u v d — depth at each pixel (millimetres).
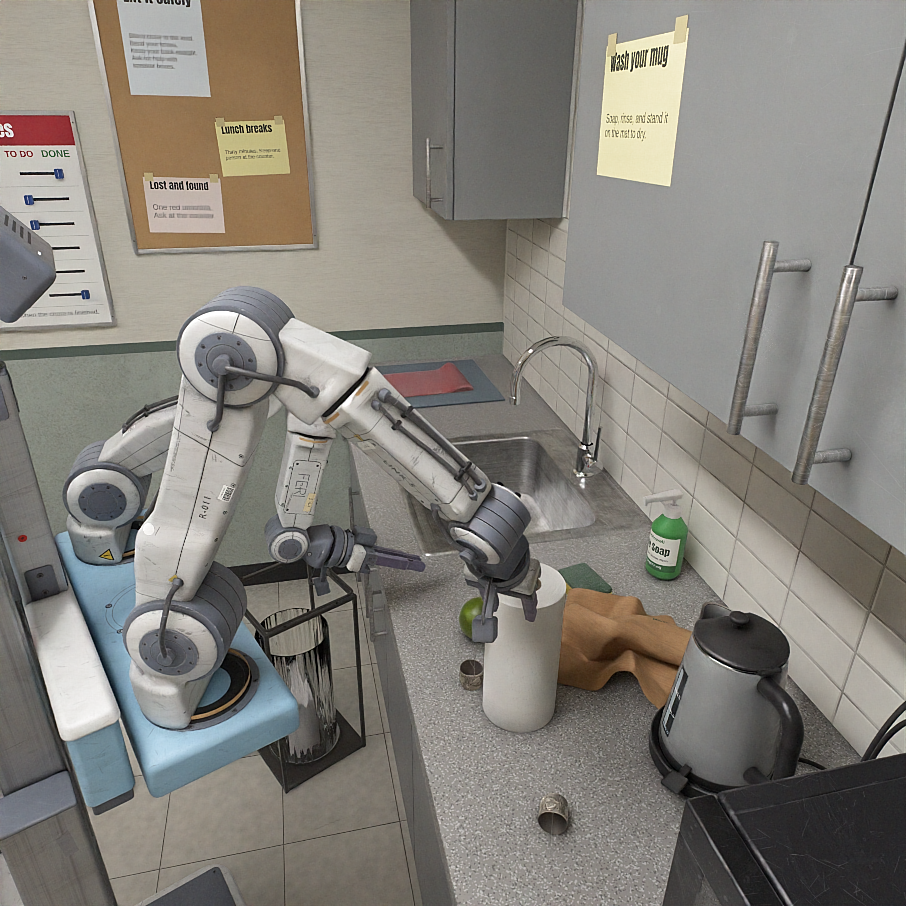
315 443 1080
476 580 823
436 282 2493
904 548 521
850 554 1018
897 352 511
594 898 849
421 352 2593
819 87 561
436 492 674
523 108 1790
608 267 956
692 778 970
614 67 887
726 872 594
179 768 758
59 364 2330
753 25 630
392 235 2390
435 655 1212
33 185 2084
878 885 580
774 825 627
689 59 729
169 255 2262
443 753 1032
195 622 737
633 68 841
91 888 864
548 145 1842
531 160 1849
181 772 762
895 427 519
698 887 643
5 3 1903
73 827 817
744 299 677
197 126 2116
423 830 1448
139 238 2211
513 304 2438
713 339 733
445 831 924
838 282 560
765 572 1213
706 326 743
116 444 1016
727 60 669
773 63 609
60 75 1998
